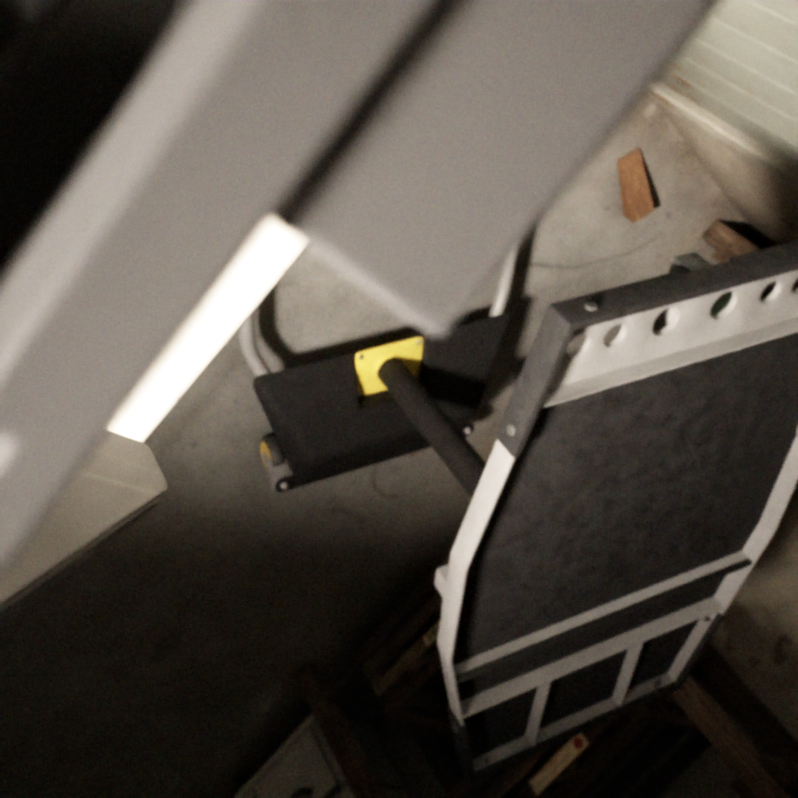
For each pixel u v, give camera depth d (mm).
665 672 1637
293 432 1791
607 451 1187
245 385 1852
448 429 1697
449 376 1902
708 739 1836
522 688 1404
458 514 2395
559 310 993
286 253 630
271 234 616
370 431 1858
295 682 2493
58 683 2097
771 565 2328
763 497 1434
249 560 2145
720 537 1447
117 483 156
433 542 2415
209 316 631
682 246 2191
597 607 1404
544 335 1008
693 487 1328
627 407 1152
